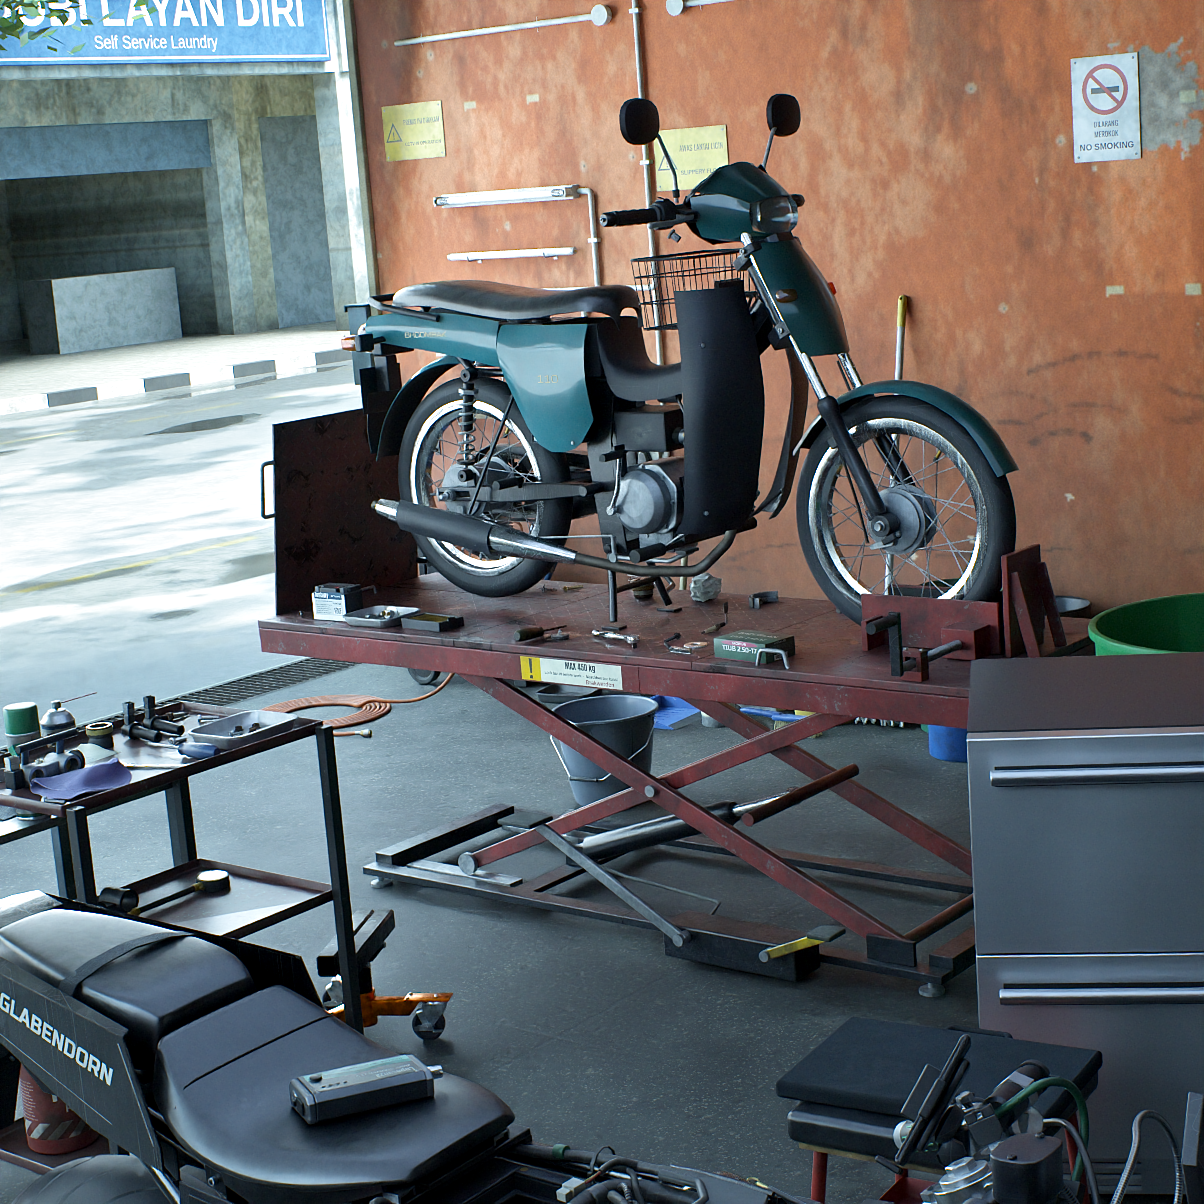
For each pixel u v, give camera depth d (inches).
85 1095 94.59
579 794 245.94
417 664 211.64
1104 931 139.72
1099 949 140.01
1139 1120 73.25
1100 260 254.18
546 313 204.19
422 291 214.79
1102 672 153.44
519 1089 171.26
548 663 200.93
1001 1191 67.39
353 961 161.56
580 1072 173.64
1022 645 183.92
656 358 297.33
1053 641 185.59
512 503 219.91
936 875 208.32
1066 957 140.51
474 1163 88.98
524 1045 179.98
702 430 191.47
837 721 188.75
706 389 190.62
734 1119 162.83
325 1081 90.63
